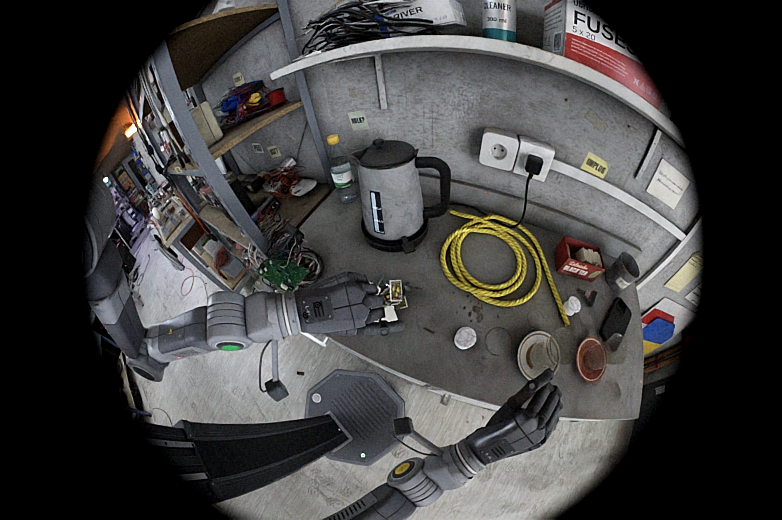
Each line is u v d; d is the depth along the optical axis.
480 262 0.461
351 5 0.158
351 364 1.143
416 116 0.455
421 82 0.377
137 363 0.130
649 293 0.379
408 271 0.467
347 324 0.249
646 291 0.387
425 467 0.175
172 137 0.217
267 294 0.233
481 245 0.490
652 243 0.291
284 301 0.235
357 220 0.585
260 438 0.297
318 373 1.112
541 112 0.304
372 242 0.500
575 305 0.331
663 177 0.175
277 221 0.636
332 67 0.408
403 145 0.386
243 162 0.962
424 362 0.344
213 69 0.450
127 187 2.797
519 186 0.470
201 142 0.279
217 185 0.357
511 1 0.113
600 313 0.325
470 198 0.557
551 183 0.412
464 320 0.384
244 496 0.461
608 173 0.294
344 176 0.560
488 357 0.332
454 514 0.475
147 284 1.713
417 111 0.443
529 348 0.322
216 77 0.499
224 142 0.365
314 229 0.583
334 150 0.655
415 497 0.144
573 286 0.384
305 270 0.436
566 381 0.264
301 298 0.249
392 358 0.354
